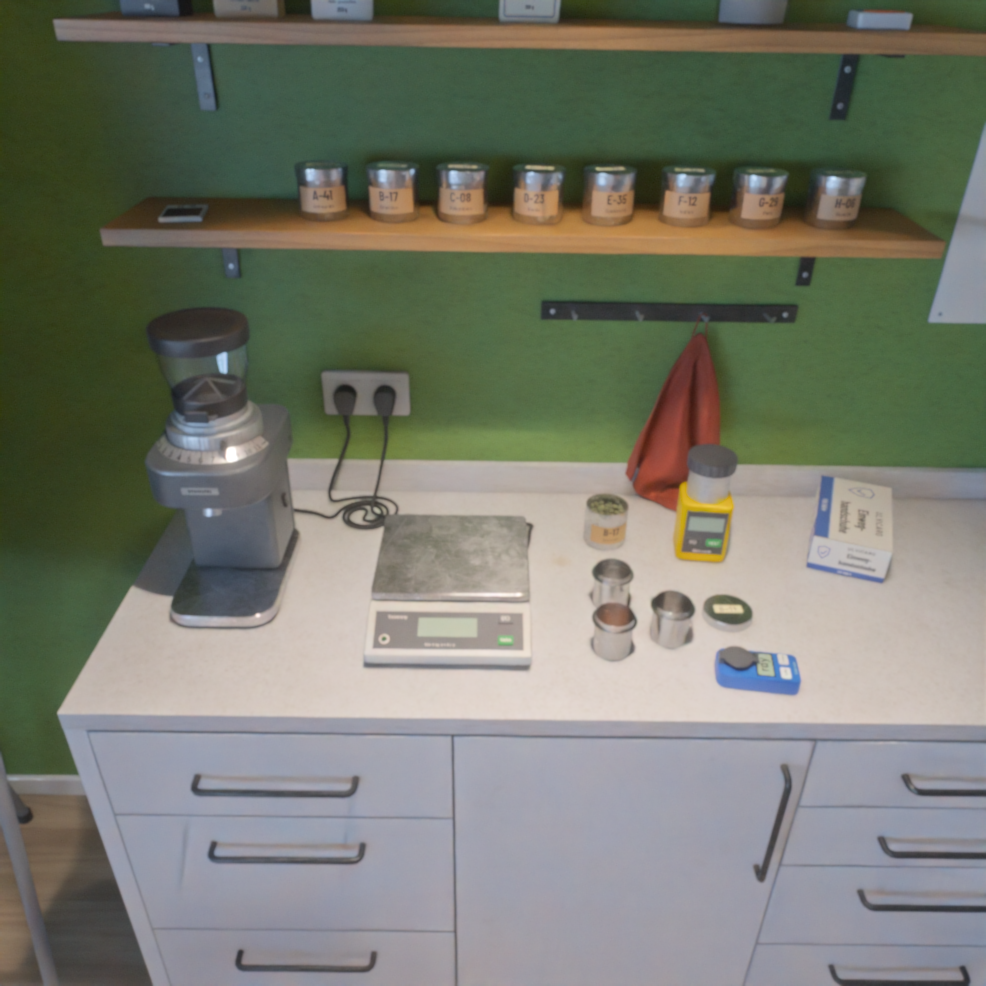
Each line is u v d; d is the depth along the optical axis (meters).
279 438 1.297
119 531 1.725
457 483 1.641
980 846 1.296
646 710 1.174
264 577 1.372
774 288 1.460
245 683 1.207
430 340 1.511
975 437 1.608
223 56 1.277
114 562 1.765
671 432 1.552
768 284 1.456
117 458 1.637
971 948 1.435
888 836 1.284
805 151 1.345
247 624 1.296
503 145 1.342
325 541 1.505
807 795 1.236
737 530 1.553
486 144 1.341
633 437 1.610
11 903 1.880
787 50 1.093
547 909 1.382
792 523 1.575
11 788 1.978
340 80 1.294
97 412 1.586
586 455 1.631
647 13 1.247
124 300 1.474
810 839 1.288
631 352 1.521
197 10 1.246
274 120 1.323
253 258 1.435
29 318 1.491
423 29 1.082
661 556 1.481
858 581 1.429
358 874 1.335
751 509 1.614
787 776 1.184
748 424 1.595
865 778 1.217
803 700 1.194
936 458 1.632
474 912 1.386
